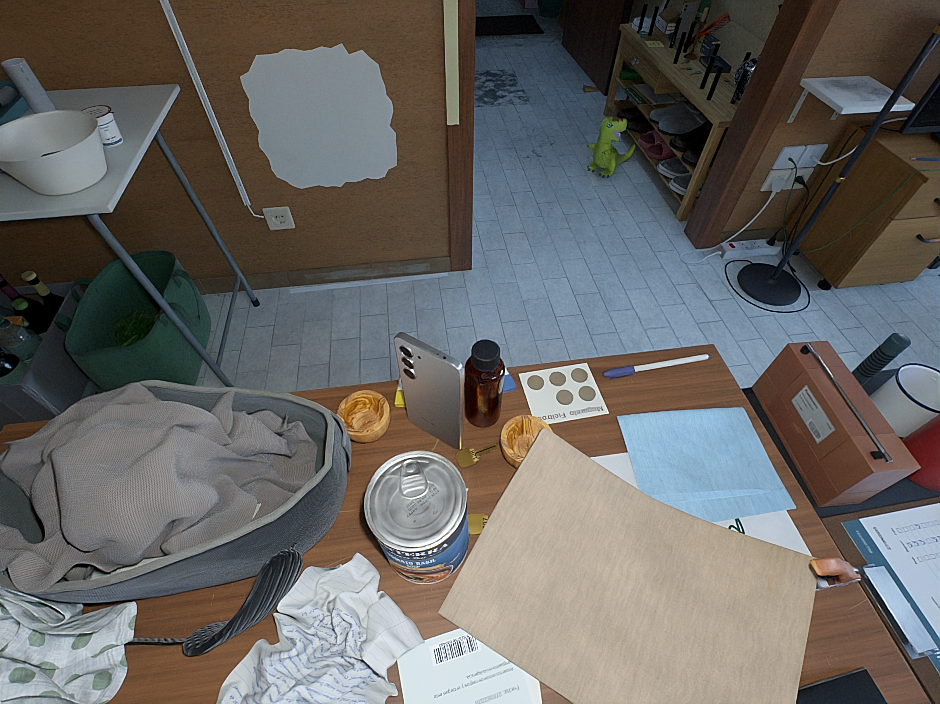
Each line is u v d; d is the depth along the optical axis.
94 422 0.401
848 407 0.599
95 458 0.378
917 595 0.575
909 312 1.749
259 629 0.437
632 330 1.676
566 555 0.473
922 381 0.720
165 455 0.380
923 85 1.548
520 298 1.770
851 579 0.420
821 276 1.869
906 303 1.779
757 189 1.782
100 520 0.355
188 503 0.380
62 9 1.075
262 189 1.487
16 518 0.439
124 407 0.407
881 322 1.715
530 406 0.592
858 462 0.575
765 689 0.396
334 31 1.190
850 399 0.620
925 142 1.512
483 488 0.525
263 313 1.706
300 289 1.779
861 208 1.597
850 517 0.636
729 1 2.049
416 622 0.442
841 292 1.813
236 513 0.419
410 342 0.442
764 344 1.642
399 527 0.389
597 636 0.432
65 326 1.324
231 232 1.588
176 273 1.391
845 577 0.406
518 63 3.183
